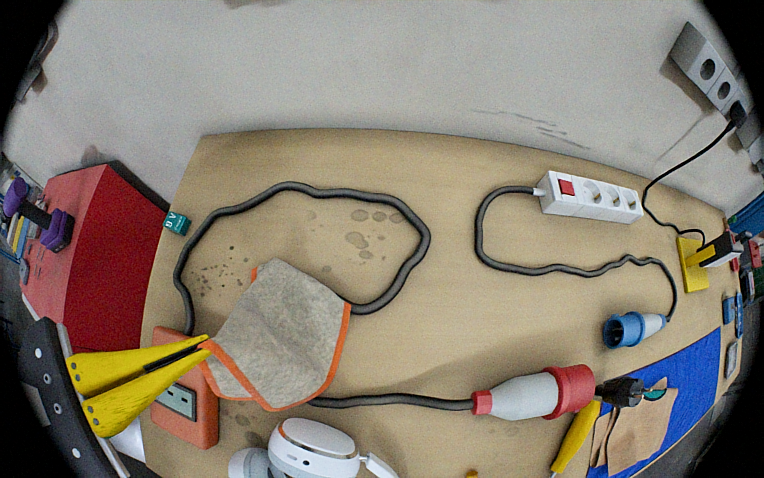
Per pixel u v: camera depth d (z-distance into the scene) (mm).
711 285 274
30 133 211
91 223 365
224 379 159
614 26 155
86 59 162
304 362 231
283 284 285
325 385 250
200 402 207
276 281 286
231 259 313
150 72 247
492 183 356
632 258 301
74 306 292
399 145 379
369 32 242
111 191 427
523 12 188
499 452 221
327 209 340
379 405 251
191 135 398
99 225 393
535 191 329
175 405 197
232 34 228
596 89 248
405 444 232
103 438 51
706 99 145
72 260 301
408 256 316
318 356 267
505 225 332
